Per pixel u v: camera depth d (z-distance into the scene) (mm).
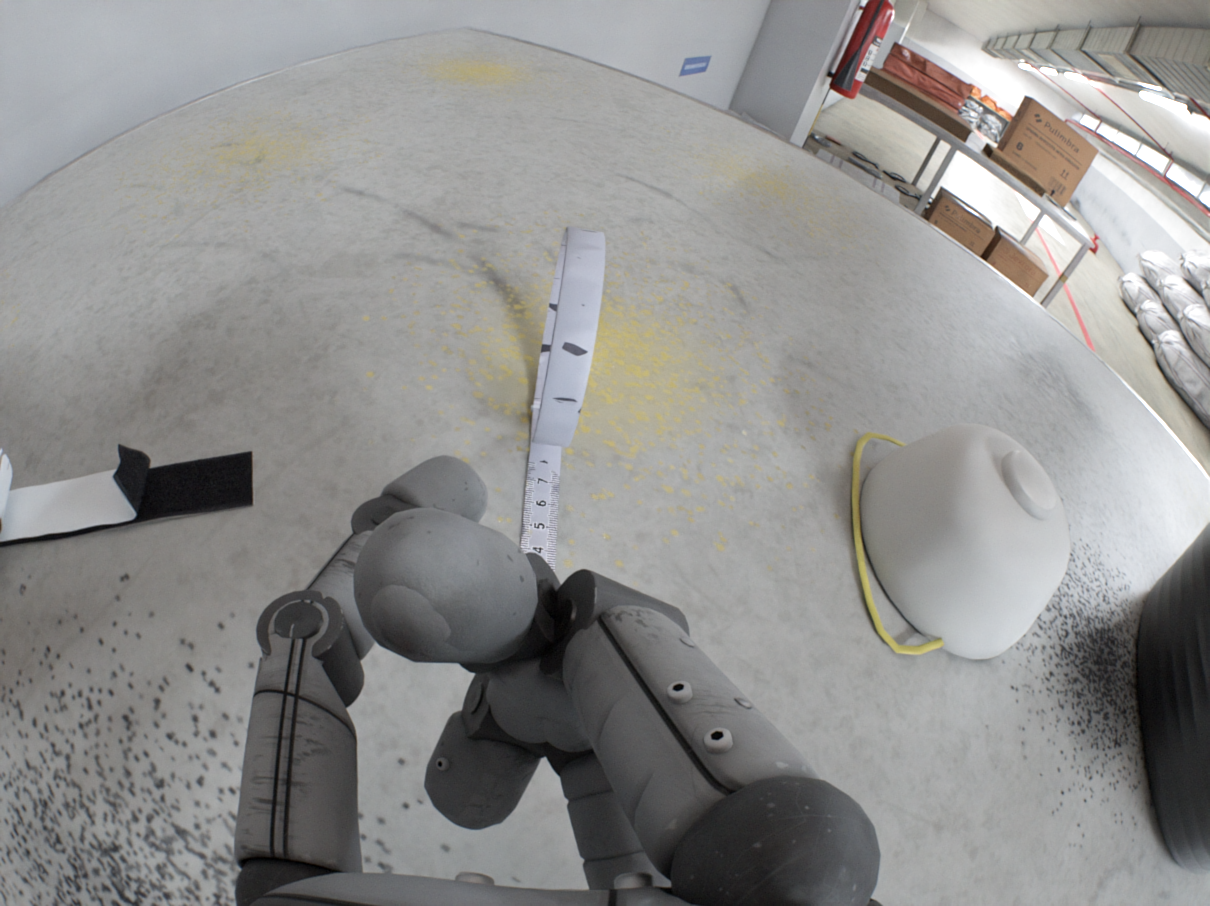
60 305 207
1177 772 162
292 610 90
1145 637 242
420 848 133
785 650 204
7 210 239
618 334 289
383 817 136
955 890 149
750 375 297
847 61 2012
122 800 105
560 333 174
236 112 377
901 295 419
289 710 73
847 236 461
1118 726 211
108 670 129
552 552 206
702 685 60
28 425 164
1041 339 486
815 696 195
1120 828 168
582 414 250
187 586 158
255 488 188
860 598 227
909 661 213
